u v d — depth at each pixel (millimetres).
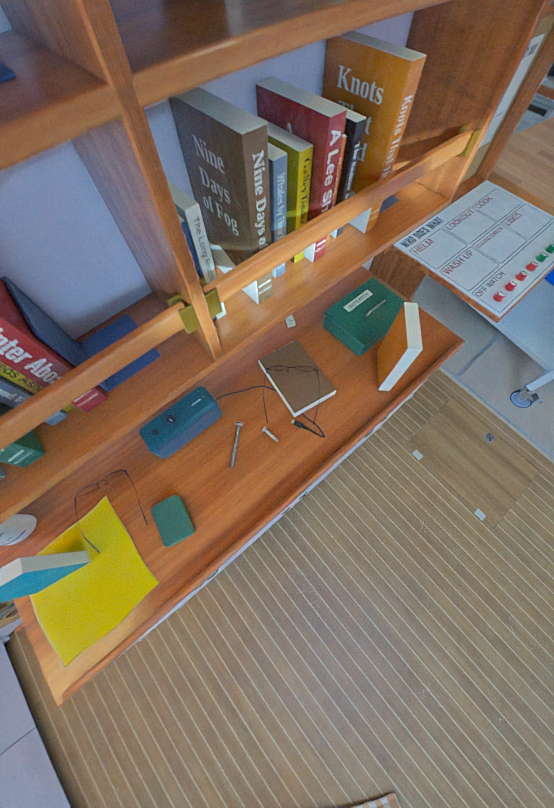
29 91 164
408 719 1145
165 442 639
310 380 745
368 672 1215
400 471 1545
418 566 1365
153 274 414
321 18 204
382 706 1167
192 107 305
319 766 1101
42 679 1249
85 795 1088
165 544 601
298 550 1418
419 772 1076
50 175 320
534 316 1648
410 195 601
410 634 1261
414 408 1682
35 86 166
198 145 342
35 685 1241
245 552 1425
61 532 649
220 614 1326
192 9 214
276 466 687
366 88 395
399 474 1539
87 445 411
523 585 1310
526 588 1304
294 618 1307
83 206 363
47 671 546
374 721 1149
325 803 1055
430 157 453
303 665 1237
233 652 1266
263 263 380
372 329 754
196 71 183
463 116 485
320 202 430
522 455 1546
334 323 783
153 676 1242
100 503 668
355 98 415
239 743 1141
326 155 372
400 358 611
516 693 1156
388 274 1001
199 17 204
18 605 594
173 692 1217
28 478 396
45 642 566
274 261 392
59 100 155
